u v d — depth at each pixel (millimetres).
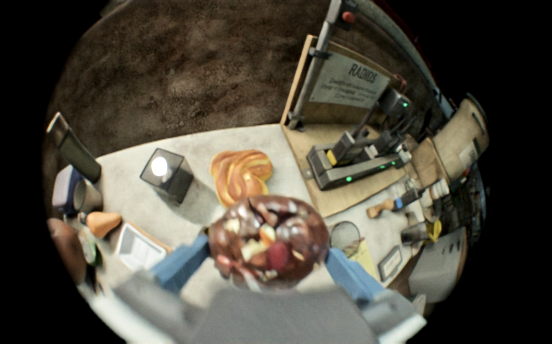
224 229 91
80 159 146
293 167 363
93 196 168
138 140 732
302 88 299
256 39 611
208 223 263
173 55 514
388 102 360
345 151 255
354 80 304
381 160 340
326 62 250
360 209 326
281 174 348
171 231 236
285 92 936
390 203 262
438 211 384
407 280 668
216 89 751
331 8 118
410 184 365
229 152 310
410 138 722
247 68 745
